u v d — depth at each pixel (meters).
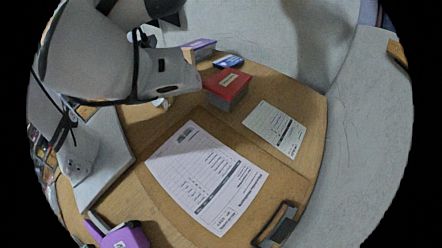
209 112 0.284
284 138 0.235
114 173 0.158
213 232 0.121
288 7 0.277
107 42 0.052
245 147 0.224
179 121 0.268
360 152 0.085
